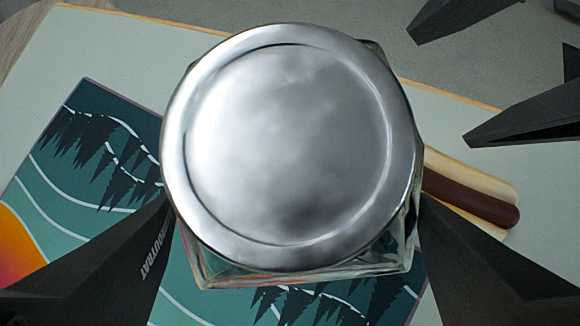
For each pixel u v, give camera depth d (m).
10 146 0.407
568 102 0.086
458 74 1.462
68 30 0.460
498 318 0.079
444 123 0.402
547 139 0.104
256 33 0.109
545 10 1.580
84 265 0.083
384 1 1.588
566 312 0.059
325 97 0.105
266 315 0.342
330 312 0.341
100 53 0.444
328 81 0.105
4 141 0.409
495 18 1.558
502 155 0.388
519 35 1.527
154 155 0.395
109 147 0.400
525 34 1.530
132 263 0.098
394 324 0.336
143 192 0.383
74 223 0.373
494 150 0.390
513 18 1.559
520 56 1.490
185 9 1.600
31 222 0.374
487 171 0.383
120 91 0.425
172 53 0.439
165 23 0.456
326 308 0.343
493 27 1.541
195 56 0.437
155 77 0.429
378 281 0.349
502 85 1.444
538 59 1.486
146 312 0.106
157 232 0.111
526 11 1.575
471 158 0.388
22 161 0.398
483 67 1.472
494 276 0.081
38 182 0.389
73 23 0.463
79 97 0.422
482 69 1.469
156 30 0.452
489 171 0.383
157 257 0.112
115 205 0.379
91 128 0.408
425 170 0.344
